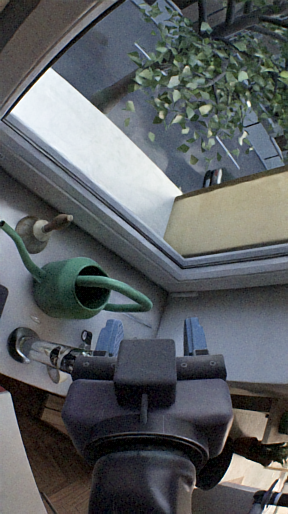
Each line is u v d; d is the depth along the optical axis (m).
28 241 0.596
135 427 0.126
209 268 0.713
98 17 0.269
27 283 0.606
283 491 4.093
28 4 0.250
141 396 0.143
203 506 1.493
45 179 0.545
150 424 0.127
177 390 0.155
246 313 0.698
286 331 0.596
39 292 0.587
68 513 1.293
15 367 0.554
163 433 0.122
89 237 0.736
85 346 0.678
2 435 0.474
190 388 0.156
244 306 0.713
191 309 0.827
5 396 0.502
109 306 0.663
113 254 0.783
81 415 0.143
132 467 0.110
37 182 0.560
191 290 0.793
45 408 1.258
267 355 0.598
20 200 0.616
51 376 0.590
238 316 0.710
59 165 0.550
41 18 0.251
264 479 3.414
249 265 0.635
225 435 0.142
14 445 0.485
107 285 0.501
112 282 0.502
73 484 1.383
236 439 1.077
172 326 0.840
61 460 1.378
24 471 0.481
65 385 0.627
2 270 0.570
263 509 0.305
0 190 0.584
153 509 0.090
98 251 0.750
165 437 0.123
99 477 0.110
